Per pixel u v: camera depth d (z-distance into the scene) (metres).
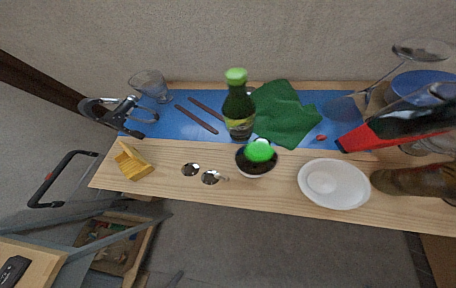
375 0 0.251
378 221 0.263
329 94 0.409
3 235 0.533
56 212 0.724
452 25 0.274
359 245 0.853
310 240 0.890
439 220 0.254
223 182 0.328
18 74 0.551
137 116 0.454
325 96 0.408
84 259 0.456
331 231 0.899
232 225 0.974
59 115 0.687
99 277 0.729
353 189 0.260
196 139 0.389
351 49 0.339
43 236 0.687
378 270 0.795
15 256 0.386
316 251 0.862
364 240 0.861
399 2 0.250
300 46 0.345
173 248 0.951
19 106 0.567
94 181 0.365
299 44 0.341
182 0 0.281
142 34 0.359
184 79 0.506
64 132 0.713
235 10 0.288
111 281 0.710
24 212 0.617
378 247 0.840
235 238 0.938
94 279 0.709
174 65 0.447
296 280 0.813
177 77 0.500
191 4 0.286
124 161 0.375
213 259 0.900
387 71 0.386
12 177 0.573
